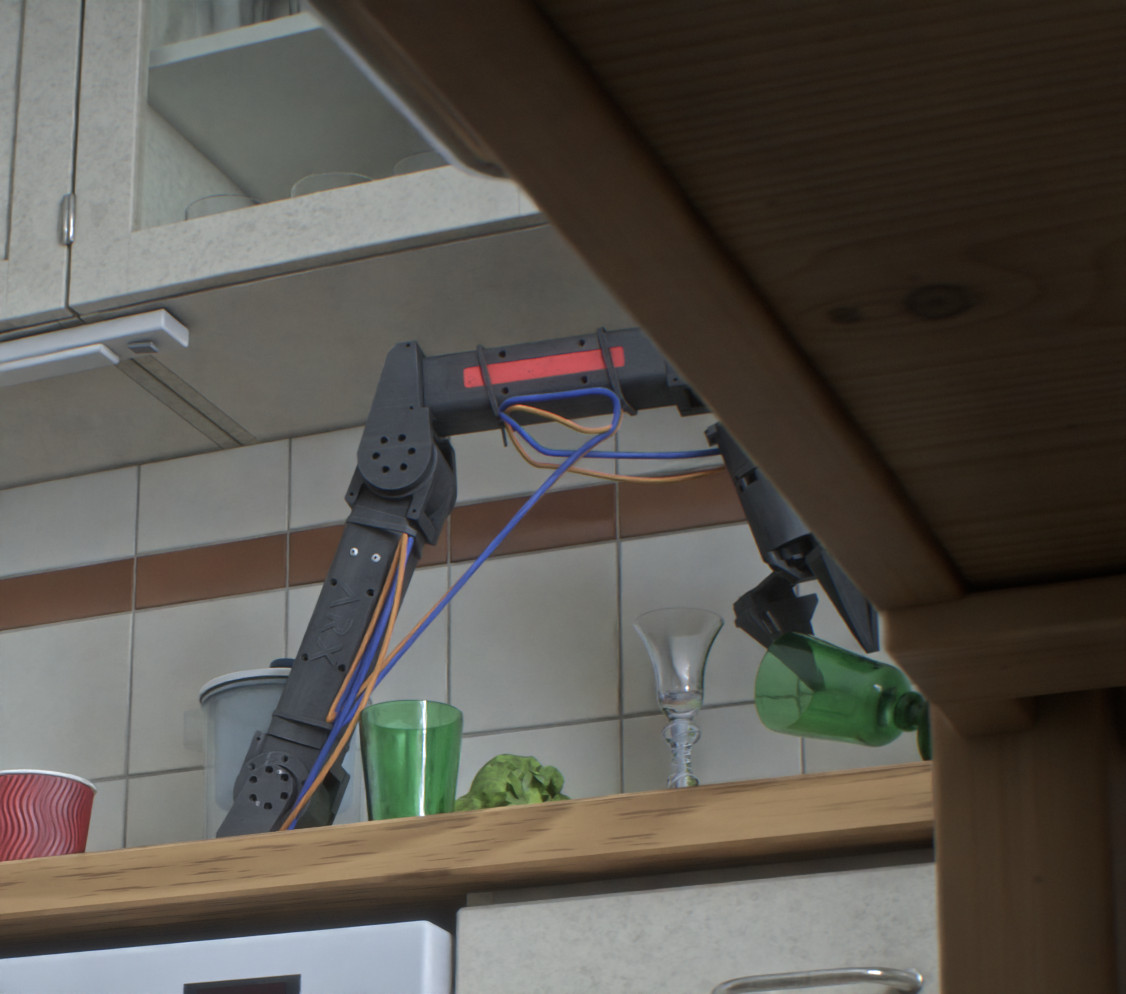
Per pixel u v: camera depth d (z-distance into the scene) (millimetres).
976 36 405
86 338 2316
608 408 2122
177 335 2304
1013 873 682
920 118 430
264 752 2103
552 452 2092
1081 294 485
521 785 2078
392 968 1699
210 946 1761
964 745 695
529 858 1675
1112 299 486
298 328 2322
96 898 1807
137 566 2586
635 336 2091
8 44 2402
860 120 432
